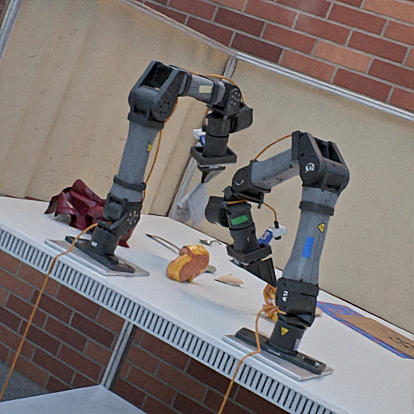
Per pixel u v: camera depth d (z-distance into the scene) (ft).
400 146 9.065
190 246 7.079
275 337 5.892
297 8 10.374
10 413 8.574
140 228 8.742
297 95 9.661
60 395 9.456
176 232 9.322
